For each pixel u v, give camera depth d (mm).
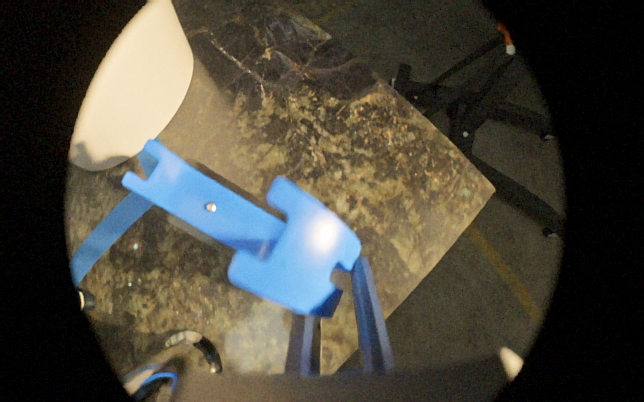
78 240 206
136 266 197
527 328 804
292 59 253
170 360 139
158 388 117
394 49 1215
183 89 239
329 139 223
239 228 175
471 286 871
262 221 180
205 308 185
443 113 1090
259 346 176
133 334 180
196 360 154
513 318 823
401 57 1197
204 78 252
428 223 197
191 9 295
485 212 949
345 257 97
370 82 240
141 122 206
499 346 798
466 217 197
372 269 189
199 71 256
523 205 829
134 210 211
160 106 216
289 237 77
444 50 1209
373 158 215
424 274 186
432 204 201
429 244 192
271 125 230
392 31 1257
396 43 1228
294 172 215
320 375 54
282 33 266
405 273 187
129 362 173
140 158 227
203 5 295
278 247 75
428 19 1287
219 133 230
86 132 165
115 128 187
